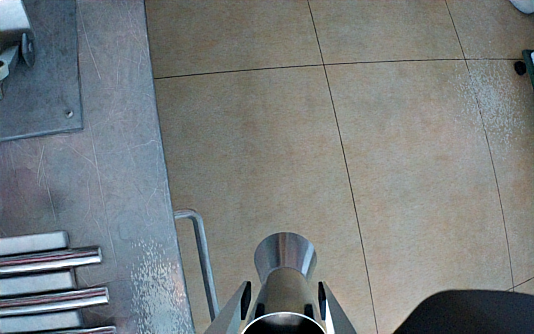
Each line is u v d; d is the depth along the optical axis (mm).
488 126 1604
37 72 402
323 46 1482
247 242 1290
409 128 1503
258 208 1318
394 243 1404
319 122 1421
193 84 1344
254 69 1404
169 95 1319
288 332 244
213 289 496
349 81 1479
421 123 1521
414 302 1382
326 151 1407
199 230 505
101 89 425
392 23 1579
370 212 1404
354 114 1459
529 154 1640
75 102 406
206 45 1379
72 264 361
